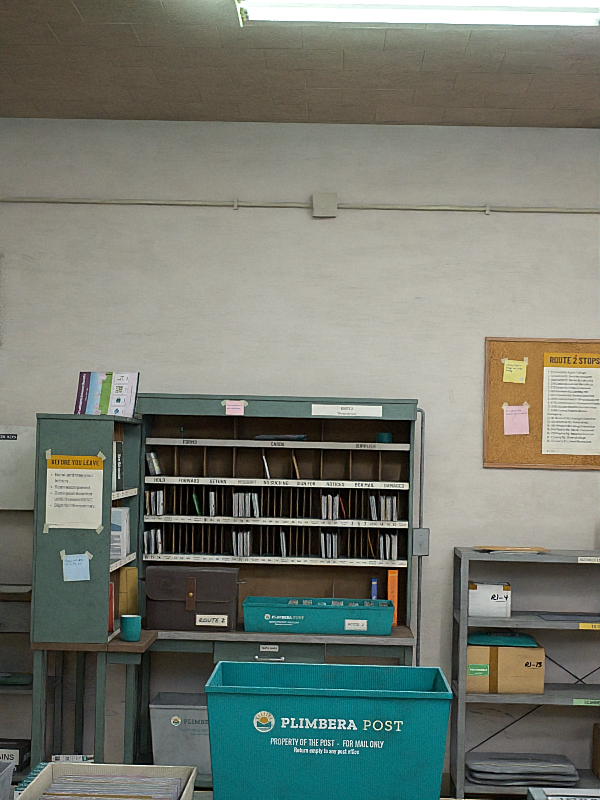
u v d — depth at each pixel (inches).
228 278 270.30
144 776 114.85
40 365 270.66
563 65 226.32
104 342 270.50
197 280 270.43
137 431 258.47
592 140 269.44
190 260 270.58
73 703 268.57
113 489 234.92
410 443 258.75
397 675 125.67
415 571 267.78
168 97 253.35
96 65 232.92
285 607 245.26
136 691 265.71
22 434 266.48
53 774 115.91
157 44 219.92
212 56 225.93
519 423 267.50
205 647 245.60
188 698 262.16
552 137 269.63
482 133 269.98
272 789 113.61
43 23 210.29
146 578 245.03
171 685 268.23
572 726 266.21
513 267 269.07
